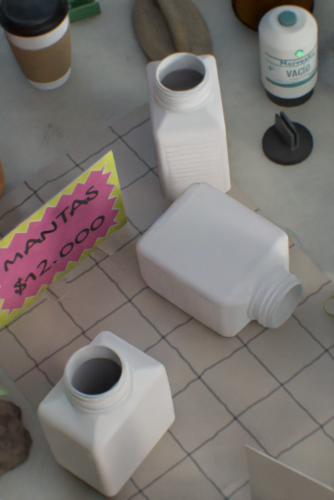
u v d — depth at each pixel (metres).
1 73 1.327
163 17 1.318
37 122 1.290
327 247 1.184
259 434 1.088
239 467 1.079
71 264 1.189
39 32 1.221
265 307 1.101
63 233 1.148
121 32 1.340
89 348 1.005
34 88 1.313
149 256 1.124
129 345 1.033
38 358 1.151
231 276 1.103
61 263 1.176
